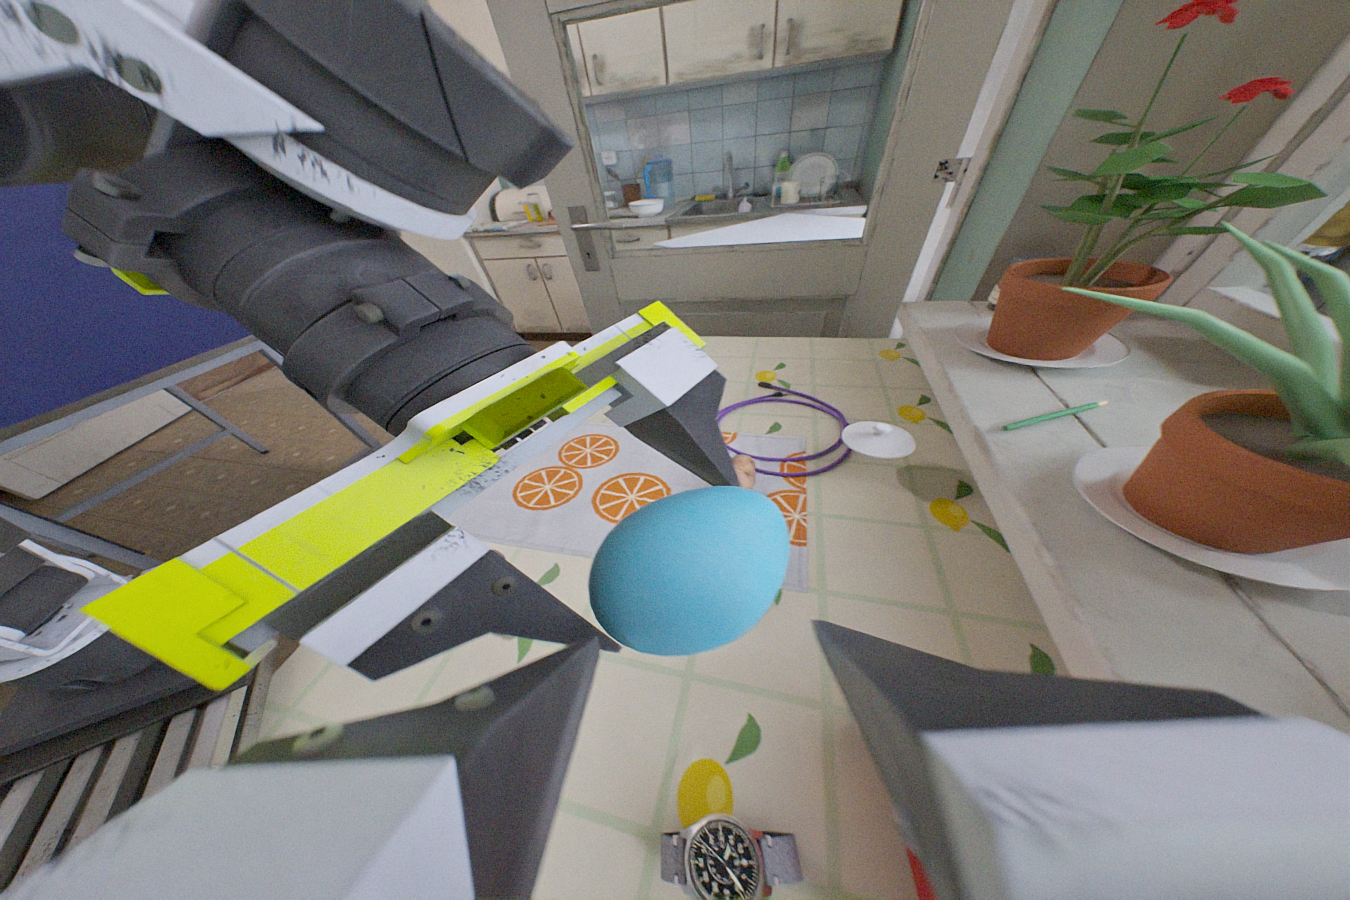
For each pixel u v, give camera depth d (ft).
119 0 0.209
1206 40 1.384
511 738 0.207
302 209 0.342
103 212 0.283
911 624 1.182
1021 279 1.482
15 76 0.227
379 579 0.319
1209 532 0.894
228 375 8.879
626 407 0.537
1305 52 1.359
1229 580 0.875
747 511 0.434
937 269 2.663
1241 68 1.414
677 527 0.403
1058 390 1.486
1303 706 0.690
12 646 0.898
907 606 1.226
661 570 0.372
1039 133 1.752
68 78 0.300
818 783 0.918
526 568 1.474
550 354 0.396
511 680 0.261
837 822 0.865
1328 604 0.815
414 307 0.320
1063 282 1.537
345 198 0.301
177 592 0.267
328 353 0.327
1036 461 1.210
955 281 2.444
